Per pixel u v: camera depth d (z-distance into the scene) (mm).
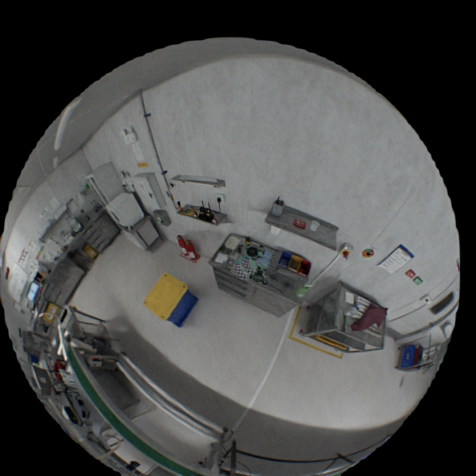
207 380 1474
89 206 2230
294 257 1317
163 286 1533
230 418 1188
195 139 832
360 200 622
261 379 1456
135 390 1321
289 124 508
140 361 1566
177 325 1740
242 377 1485
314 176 702
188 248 2159
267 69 221
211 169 1036
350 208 710
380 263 807
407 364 780
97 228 2327
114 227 2738
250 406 1266
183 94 486
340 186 647
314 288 1640
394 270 732
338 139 429
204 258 2454
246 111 533
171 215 1956
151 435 933
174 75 311
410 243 496
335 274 1257
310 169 680
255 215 1245
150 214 2265
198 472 312
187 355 1646
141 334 1780
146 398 1278
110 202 1735
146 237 2353
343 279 1237
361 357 1381
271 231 1260
